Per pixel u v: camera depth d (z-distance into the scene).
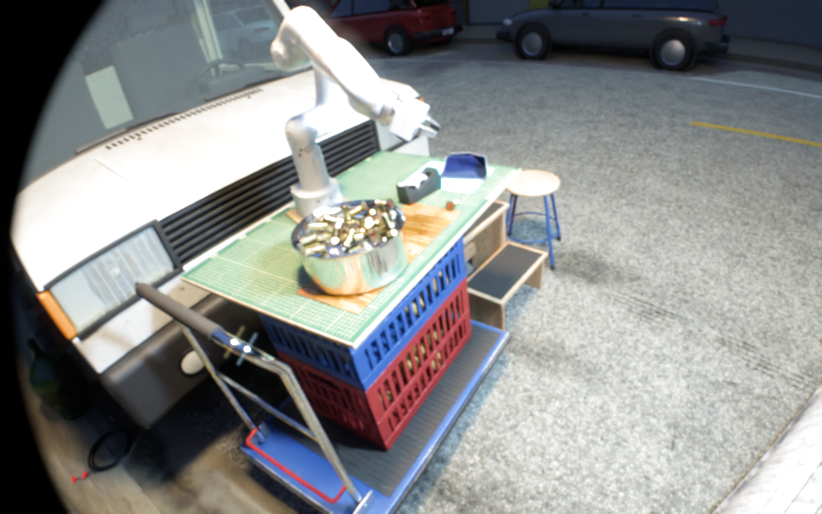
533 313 2.010
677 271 2.212
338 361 1.046
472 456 1.440
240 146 1.342
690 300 2.021
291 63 0.906
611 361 1.746
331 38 0.814
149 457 1.455
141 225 1.037
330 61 0.807
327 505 1.137
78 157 1.260
